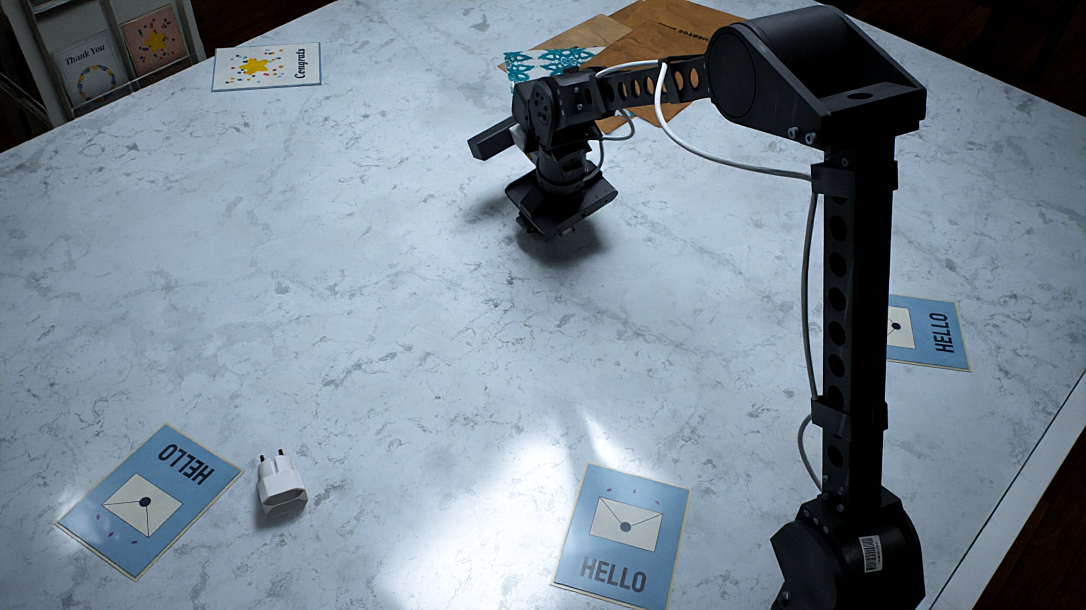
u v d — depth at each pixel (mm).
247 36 3115
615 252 1204
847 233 625
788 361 1090
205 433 991
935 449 1014
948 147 1383
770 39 626
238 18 3187
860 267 632
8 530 907
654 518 940
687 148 683
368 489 953
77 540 901
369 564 897
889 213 625
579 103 977
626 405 1038
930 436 1025
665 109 1415
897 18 3357
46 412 1002
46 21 1658
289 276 1152
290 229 1209
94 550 895
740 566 911
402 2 1603
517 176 1300
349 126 1362
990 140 1399
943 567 919
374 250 1189
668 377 1067
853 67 650
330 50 1495
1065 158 1376
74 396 1017
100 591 869
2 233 1184
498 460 983
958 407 1054
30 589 867
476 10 1595
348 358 1068
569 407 1033
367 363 1064
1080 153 1386
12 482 943
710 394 1053
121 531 908
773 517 949
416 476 966
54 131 1328
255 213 1227
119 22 1765
